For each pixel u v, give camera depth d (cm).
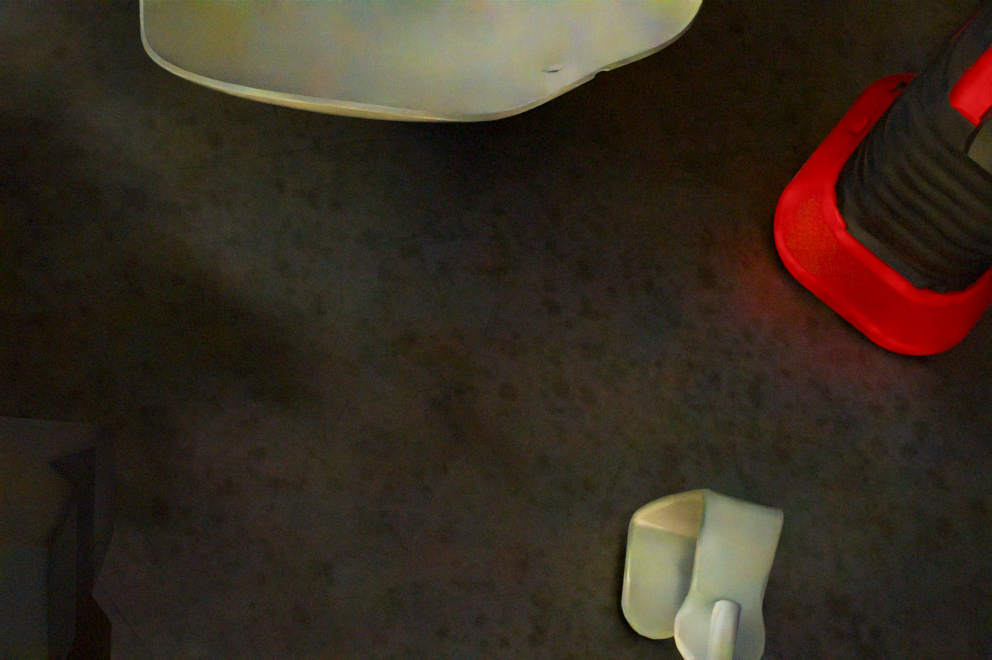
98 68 59.9
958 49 56.7
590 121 64.5
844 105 67.9
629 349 61.6
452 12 63.0
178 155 59.6
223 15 60.6
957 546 62.3
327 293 59.2
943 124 57.6
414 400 58.7
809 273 63.3
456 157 62.5
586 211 63.1
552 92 59.1
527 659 56.6
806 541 60.8
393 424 58.2
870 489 62.2
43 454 10.6
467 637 56.3
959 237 60.2
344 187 60.8
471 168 62.5
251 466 56.4
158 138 59.6
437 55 61.9
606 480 59.6
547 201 62.8
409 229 60.9
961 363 65.1
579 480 59.3
